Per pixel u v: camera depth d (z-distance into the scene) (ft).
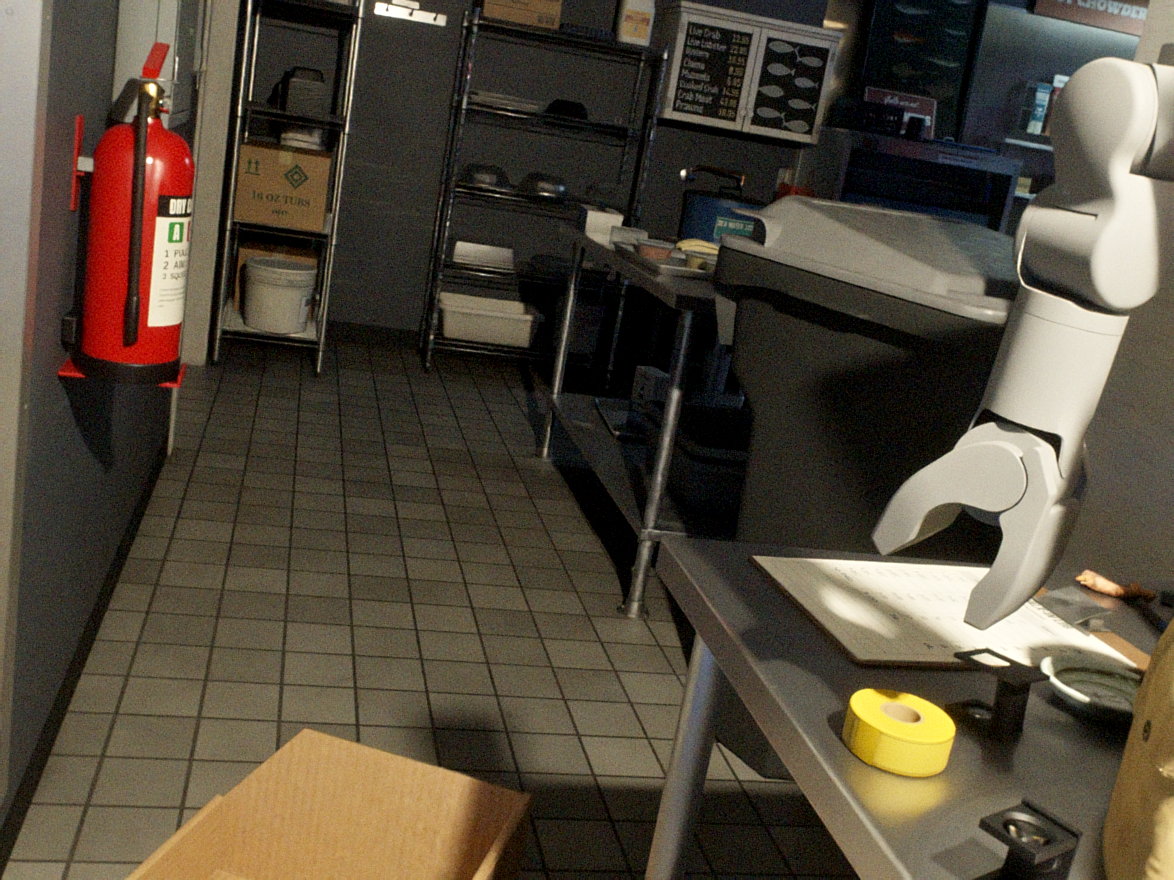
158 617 9.117
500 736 8.268
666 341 20.493
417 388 17.259
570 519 12.876
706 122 18.550
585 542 12.267
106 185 5.860
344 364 17.921
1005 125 20.653
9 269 5.130
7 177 5.031
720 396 18.762
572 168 19.371
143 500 10.829
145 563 10.009
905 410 7.083
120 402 8.605
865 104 18.398
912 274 6.982
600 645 9.952
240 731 7.780
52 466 6.255
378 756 6.018
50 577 6.559
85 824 6.615
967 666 3.304
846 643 3.301
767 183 20.091
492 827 5.936
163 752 7.406
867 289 7.126
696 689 3.928
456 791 5.946
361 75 18.341
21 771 6.336
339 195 16.290
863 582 3.800
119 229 5.891
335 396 16.093
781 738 2.911
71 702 7.777
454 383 17.927
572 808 7.565
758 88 18.587
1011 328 2.444
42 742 6.863
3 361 5.227
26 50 4.916
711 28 18.193
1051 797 2.691
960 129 20.201
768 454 8.091
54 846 6.396
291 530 11.250
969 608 2.522
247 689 8.308
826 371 7.608
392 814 6.065
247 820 6.294
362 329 19.393
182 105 7.473
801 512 7.848
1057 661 3.299
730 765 8.412
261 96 18.136
